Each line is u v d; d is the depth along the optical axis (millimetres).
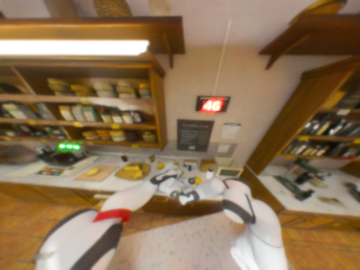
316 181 944
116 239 222
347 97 617
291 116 753
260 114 887
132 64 530
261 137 1034
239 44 626
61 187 879
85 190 1006
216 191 407
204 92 811
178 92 826
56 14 470
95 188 829
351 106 645
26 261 803
